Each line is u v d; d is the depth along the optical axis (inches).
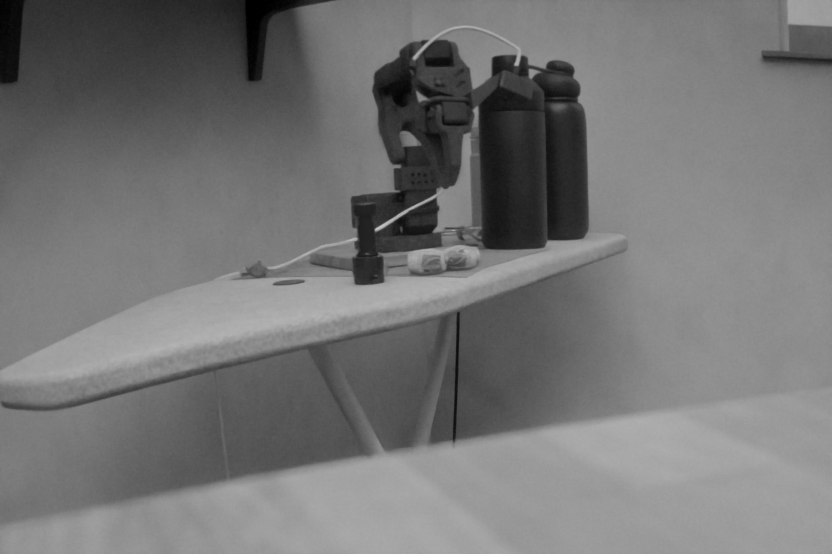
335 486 8.25
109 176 39.20
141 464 45.23
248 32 45.40
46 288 37.27
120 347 26.39
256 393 53.29
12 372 24.49
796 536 6.86
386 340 66.45
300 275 39.71
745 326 61.08
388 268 40.26
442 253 36.68
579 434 9.42
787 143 54.47
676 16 53.71
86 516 7.86
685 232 60.14
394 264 40.36
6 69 31.45
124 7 36.95
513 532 7.13
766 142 55.06
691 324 62.72
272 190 50.98
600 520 7.29
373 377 65.60
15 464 37.50
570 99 48.00
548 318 67.16
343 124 56.25
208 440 49.92
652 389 65.98
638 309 63.94
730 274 60.02
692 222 59.62
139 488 45.37
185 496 8.20
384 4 57.56
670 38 54.59
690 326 62.81
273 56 48.18
